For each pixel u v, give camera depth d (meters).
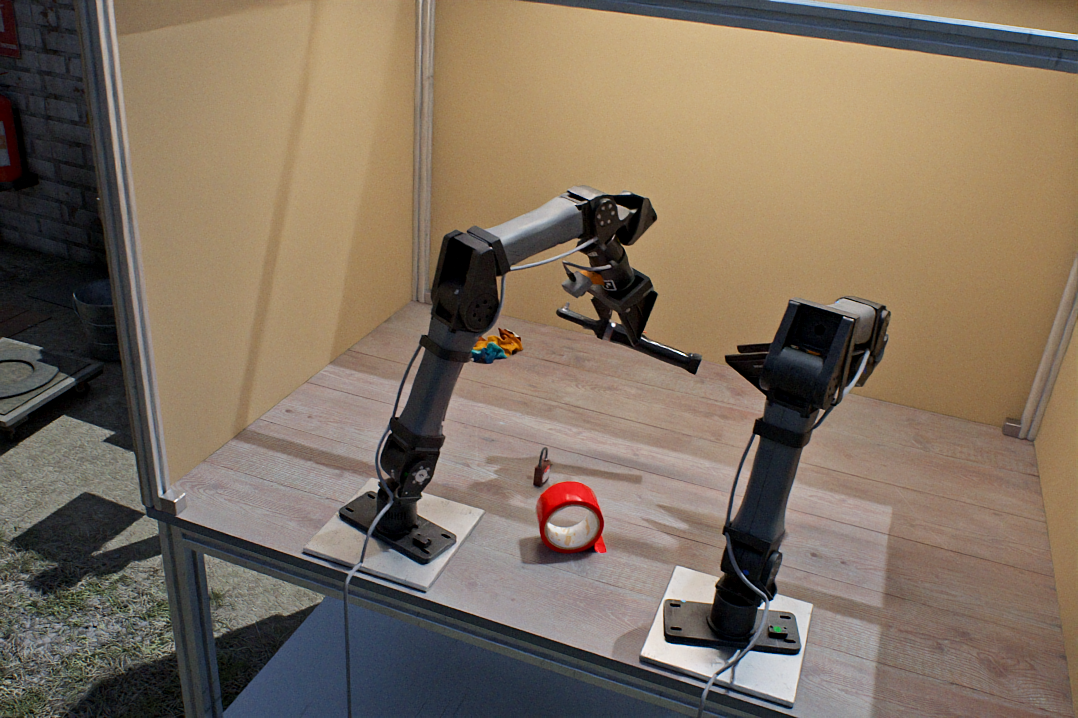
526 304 2.221
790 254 1.955
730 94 1.869
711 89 1.878
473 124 2.086
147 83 1.327
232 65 1.489
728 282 2.026
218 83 1.468
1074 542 1.458
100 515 2.755
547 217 1.427
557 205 1.451
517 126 2.052
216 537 1.494
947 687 1.296
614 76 1.935
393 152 2.044
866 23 0.881
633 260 2.083
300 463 1.663
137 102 1.318
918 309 1.907
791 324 1.241
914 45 0.873
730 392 1.998
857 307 1.362
